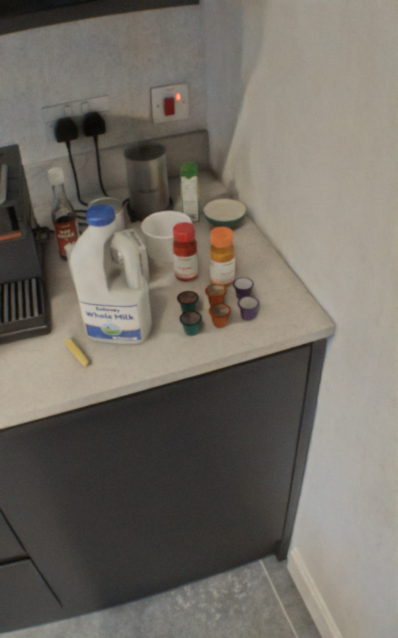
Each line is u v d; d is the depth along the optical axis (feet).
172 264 3.497
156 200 3.804
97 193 4.221
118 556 3.951
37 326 2.969
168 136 4.187
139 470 3.351
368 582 3.384
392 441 2.741
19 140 3.814
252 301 3.059
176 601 4.774
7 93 3.569
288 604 4.710
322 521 3.970
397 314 2.446
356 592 3.616
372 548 3.228
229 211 3.882
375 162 2.305
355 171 2.476
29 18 2.335
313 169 2.853
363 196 2.470
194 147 4.270
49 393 2.729
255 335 2.999
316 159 2.793
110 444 3.105
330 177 2.708
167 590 4.832
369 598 3.416
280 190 3.312
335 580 3.972
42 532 3.437
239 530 4.321
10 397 2.712
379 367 2.710
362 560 3.411
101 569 4.001
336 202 2.719
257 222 3.800
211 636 4.507
